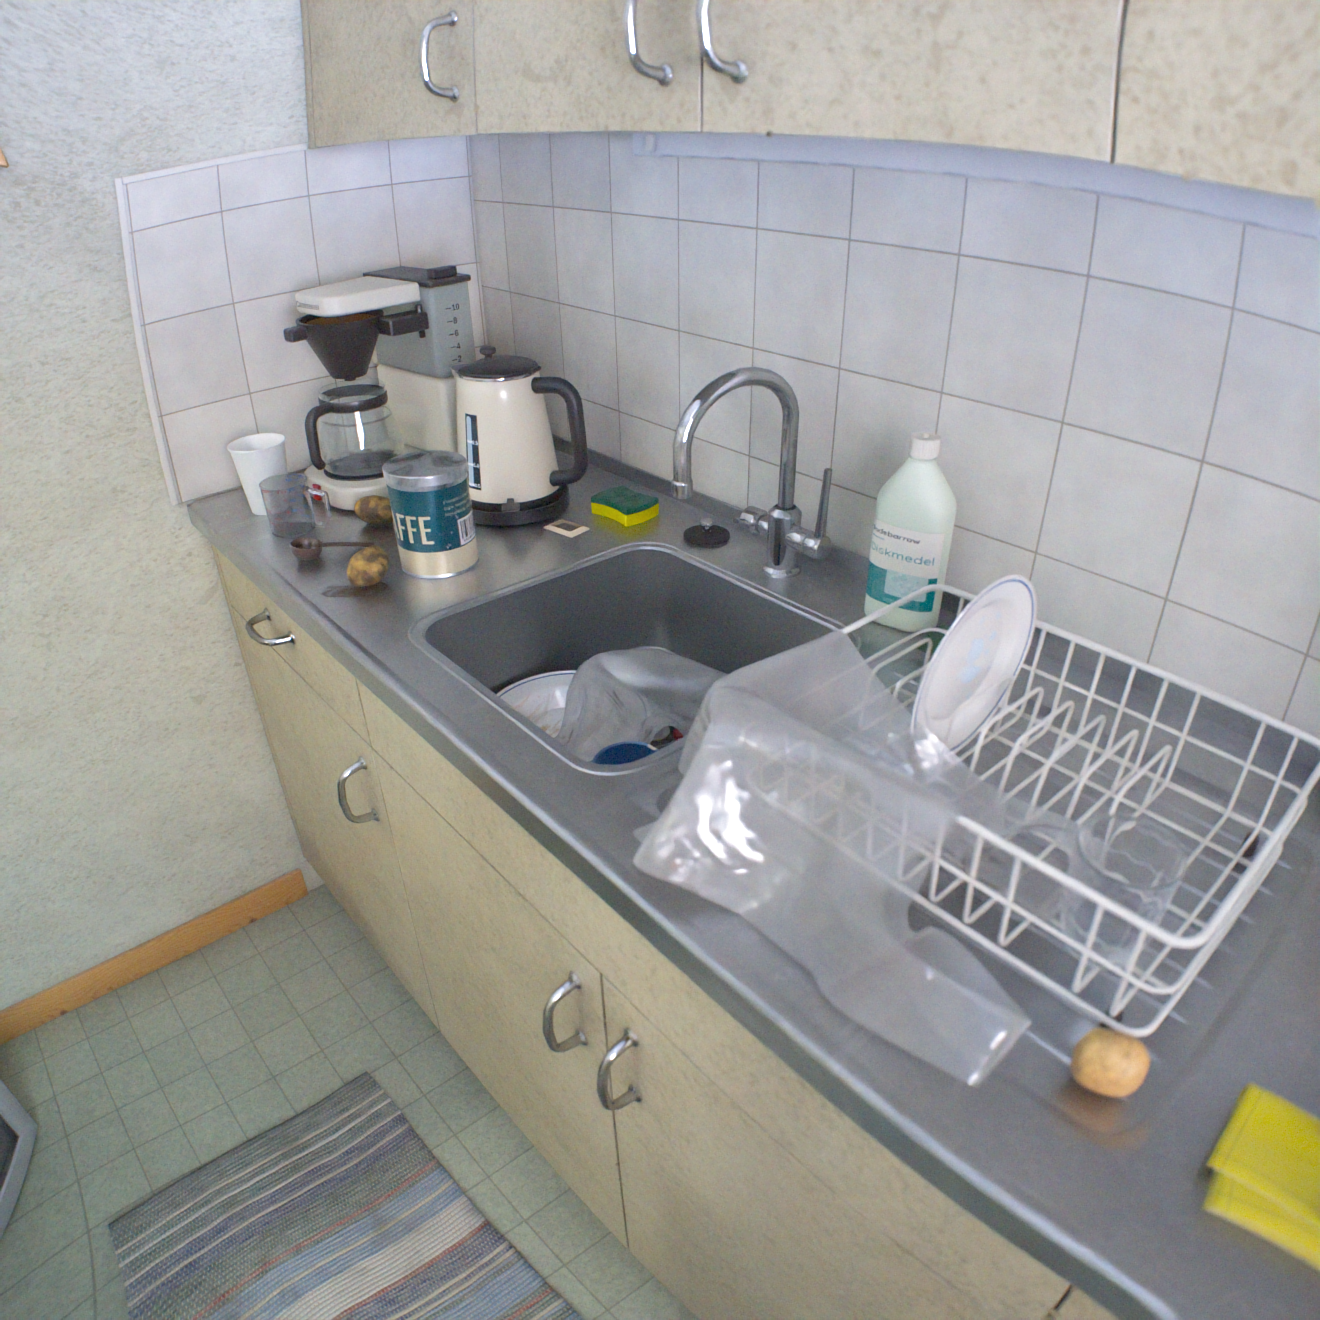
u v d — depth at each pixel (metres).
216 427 1.458
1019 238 0.910
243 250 1.369
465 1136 1.478
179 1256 1.230
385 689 1.014
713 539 1.316
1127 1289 0.458
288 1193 1.354
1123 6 0.491
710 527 1.350
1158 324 0.838
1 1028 1.525
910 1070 0.602
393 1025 1.666
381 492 1.418
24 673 1.377
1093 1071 0.565
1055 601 1.033
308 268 1.454
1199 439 0.850
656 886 0.746
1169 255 0.803
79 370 1.267
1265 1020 0.615
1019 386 0.972
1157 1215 0.495
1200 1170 0.518
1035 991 0.662
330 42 1.205
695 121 0.783
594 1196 1.229
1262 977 0.651
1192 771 0.869
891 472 1.138
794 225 1.112
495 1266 1.275
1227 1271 0.462
